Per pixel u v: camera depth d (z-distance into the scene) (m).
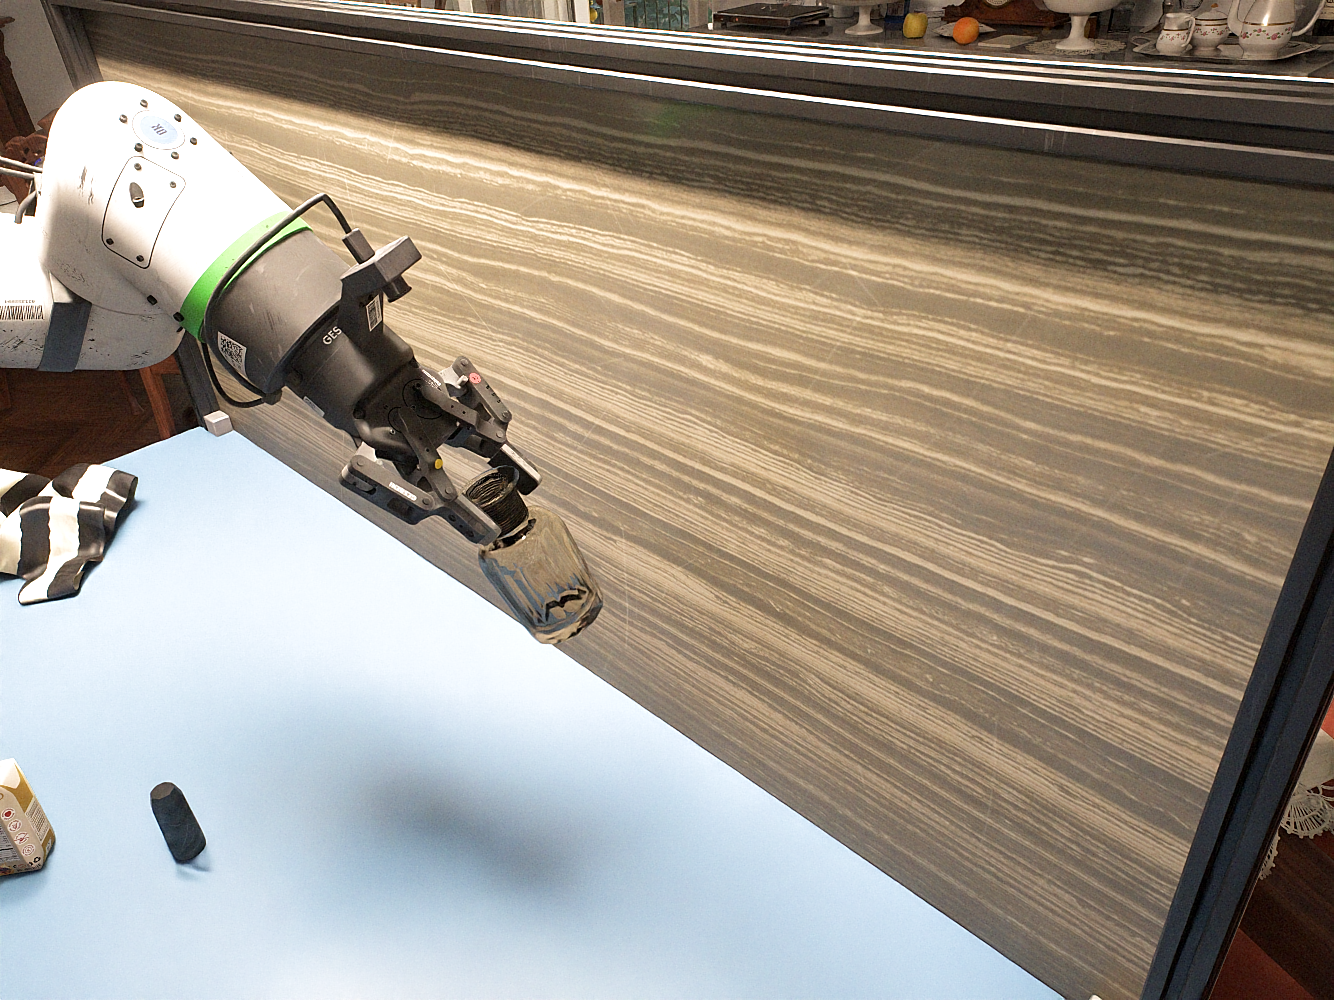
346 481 0.632
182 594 1.181
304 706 1.009
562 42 0.620
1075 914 0.673
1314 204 0.402
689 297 0.680
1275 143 0.382
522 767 0.923
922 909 0.779
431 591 1.157
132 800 0.921
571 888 0.813
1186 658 0.529
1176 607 0.520
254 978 0.765
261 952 0.783
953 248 0.522
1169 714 0.552
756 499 0.721
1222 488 0.476
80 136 0.583
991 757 0.664
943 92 0.458
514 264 0.811
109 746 0.980
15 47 4.763
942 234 0.523
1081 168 0.459
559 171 0.720
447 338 0.941
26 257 0.655
